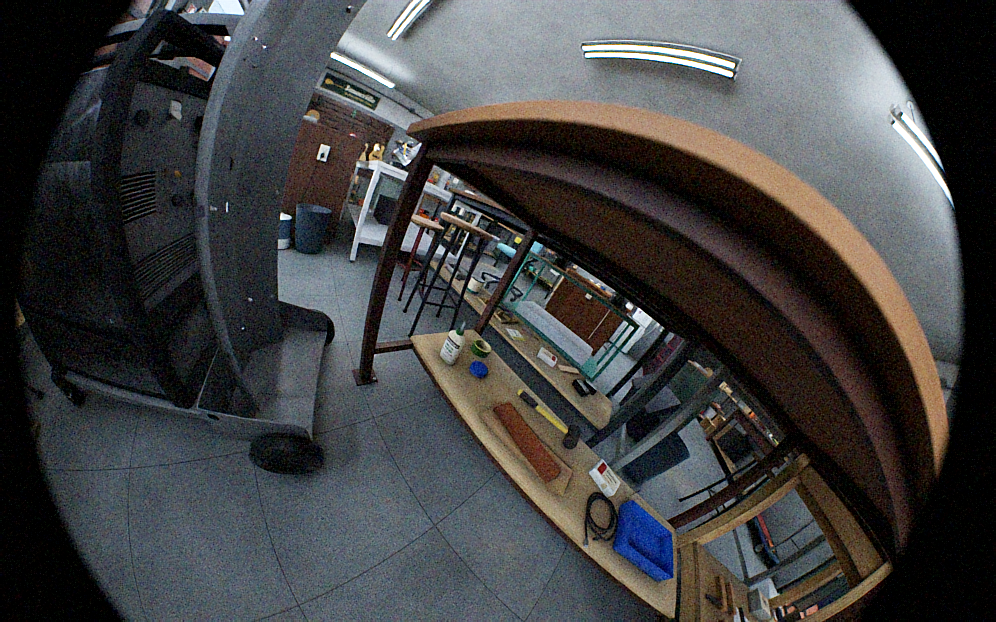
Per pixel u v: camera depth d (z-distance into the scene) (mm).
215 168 98
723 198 76
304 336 519
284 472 256
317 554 175
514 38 872
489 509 474
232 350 189
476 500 487
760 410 513
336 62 1327
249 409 256
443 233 958
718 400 2452
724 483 1005
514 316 1474
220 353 208
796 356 88
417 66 1587
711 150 59
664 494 732
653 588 175
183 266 134
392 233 428
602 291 2203
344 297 978
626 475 804
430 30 894
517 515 483
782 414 209
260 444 205
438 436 636
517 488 450
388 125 2754
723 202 79
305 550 167
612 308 1227
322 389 529
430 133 287
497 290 952
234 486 158
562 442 636
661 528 338
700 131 60
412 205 416
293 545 159
